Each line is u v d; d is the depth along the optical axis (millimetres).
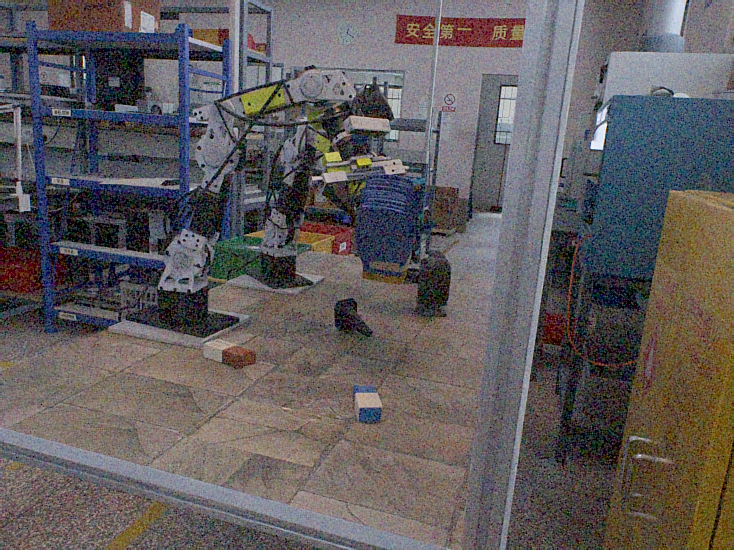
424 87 7648
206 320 1231
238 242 3124
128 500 1797
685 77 2504
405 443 828
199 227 1158
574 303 2707
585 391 2312
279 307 1432
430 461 786
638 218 1943
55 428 801
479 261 6000
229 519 716
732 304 757
